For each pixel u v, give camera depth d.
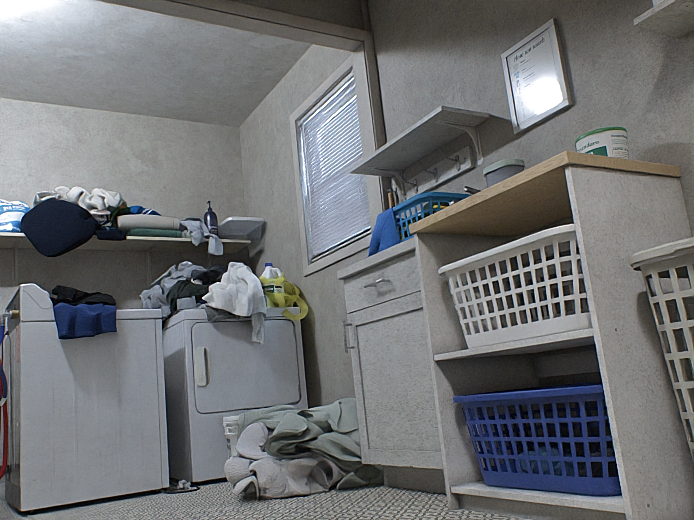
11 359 3.285
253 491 2.707
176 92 4.307
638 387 1.568
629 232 1.683
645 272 1.526
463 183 2.693
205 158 4.746
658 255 1.465
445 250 2.220
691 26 1.815
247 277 3.675
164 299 3.756
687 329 1.435
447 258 2.217
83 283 4.140
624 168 1.720
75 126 4.335
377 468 2.715
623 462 1.486
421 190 2.911
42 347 3.050
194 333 3.488
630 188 1.726
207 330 3.526
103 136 4.412
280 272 3.927
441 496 2.276
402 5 3.087
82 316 3.124
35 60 3.761
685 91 1.861
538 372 2.284
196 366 3.451
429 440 2.268
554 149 2.276
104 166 4.371
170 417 3.694
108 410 3.143
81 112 4.375
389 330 2.490
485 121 2.582
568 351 2.214
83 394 3.100
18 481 2.946
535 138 2.353
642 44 1.982
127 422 3.177
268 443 2.694
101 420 3.117
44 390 3.015
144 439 3.202
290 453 2.787
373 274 2.577
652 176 1.787
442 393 2.083
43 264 4.049
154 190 4.504
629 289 1.632
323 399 3.729
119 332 3.251
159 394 3.288
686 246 1.396
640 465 1.512
